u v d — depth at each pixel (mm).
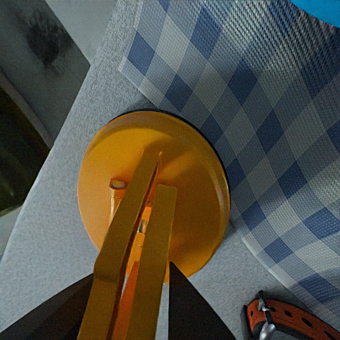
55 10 265
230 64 111
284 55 106
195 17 107
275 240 139
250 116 117
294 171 123
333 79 107
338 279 140
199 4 105
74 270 185
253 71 110
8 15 993
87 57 273
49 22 963
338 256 135
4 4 984
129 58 117
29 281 195
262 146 121
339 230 130
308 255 138
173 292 68
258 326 141
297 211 130
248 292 158
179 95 120
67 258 182
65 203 163
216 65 112
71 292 78
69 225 170
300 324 137
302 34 104
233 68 111
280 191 128
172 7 106
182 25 108
